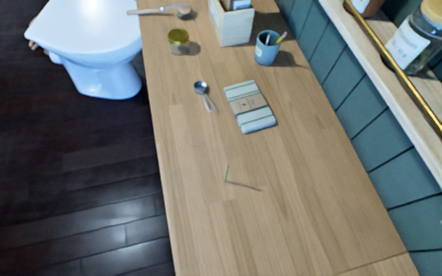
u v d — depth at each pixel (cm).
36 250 133.9
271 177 64.4
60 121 171.0
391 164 56.6
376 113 58.1
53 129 167.9
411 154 51.0
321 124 72.3
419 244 53.1
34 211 143.2
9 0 227.5
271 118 70.4
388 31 47.7
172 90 76.0
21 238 136.3
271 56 77.9
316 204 61.6
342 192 63.2
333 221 59.8
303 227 59.0
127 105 178.8
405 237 56.6
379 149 59.4
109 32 132.1
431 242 50.1
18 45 202.0
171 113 72.2
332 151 68.5
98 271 130.5
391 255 56.7
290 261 55.5
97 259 133.1
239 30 80.8
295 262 55.4
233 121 71.7
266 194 62.3
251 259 55.4
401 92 40.8
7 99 177.6
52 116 172.5
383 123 56.6
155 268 132.2
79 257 133.2
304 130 71.2
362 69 59.6
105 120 172.5
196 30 88.5
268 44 81.7
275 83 78.7
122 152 162.0
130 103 179.6
